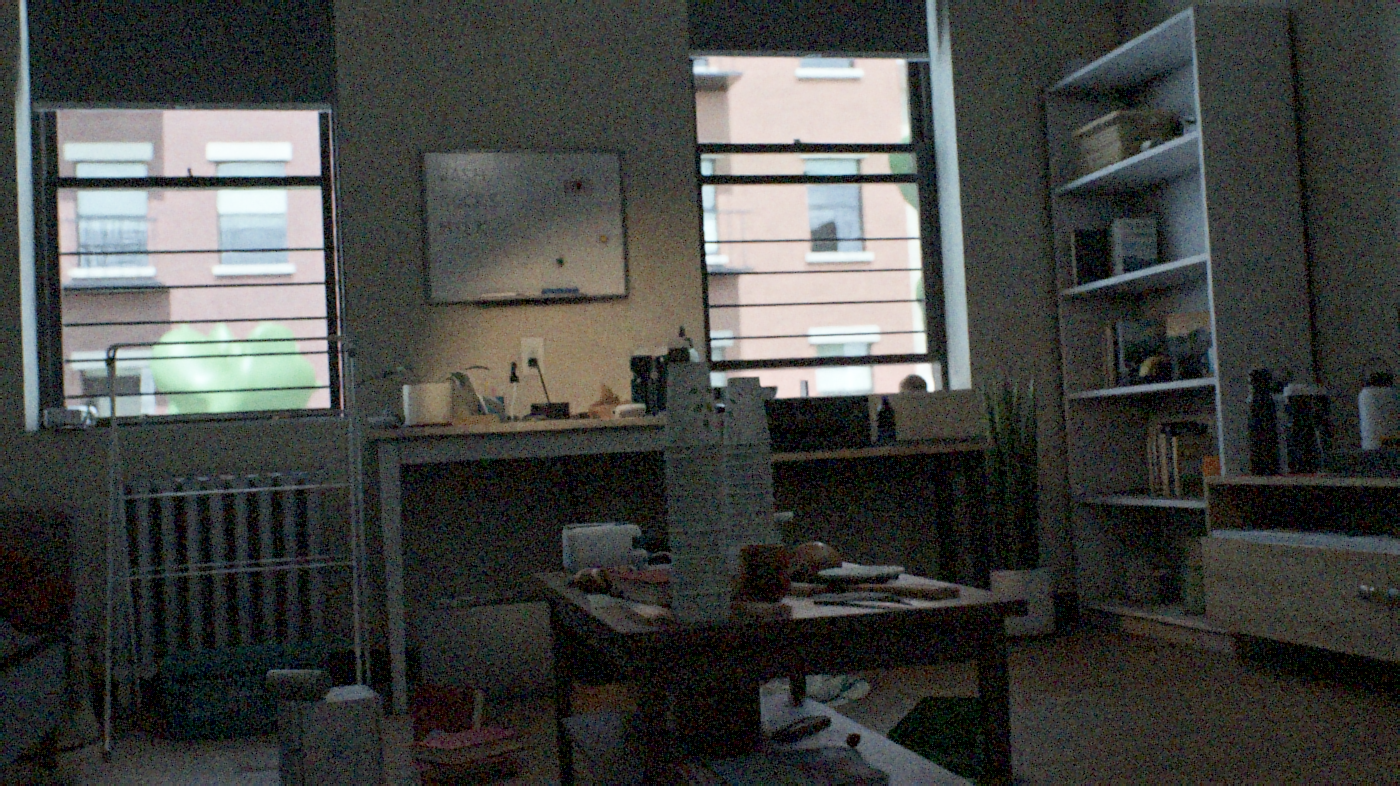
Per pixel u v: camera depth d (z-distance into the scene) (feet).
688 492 5.875
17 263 13.081
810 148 15.561
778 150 15.475
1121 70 14.606
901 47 15.630
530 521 14.030
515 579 13.966
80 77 13.659
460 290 13.978
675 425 5.918
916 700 11.225
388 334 13.814
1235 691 10.889
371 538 13.672
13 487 12.970
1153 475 14.135
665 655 5.804
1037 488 14.674
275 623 12.872
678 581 5.887
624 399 14.314
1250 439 11.779
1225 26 12.722
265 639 12.825
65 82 13.625
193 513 12.736
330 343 14.276
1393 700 10.224
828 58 15.401
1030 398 14.573
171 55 13.862
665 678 5.759
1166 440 13.880
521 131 14.223
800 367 15.397
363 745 9.165
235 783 9.518
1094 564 15.229
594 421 12.311
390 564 11.940
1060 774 8.541
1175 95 14.678
